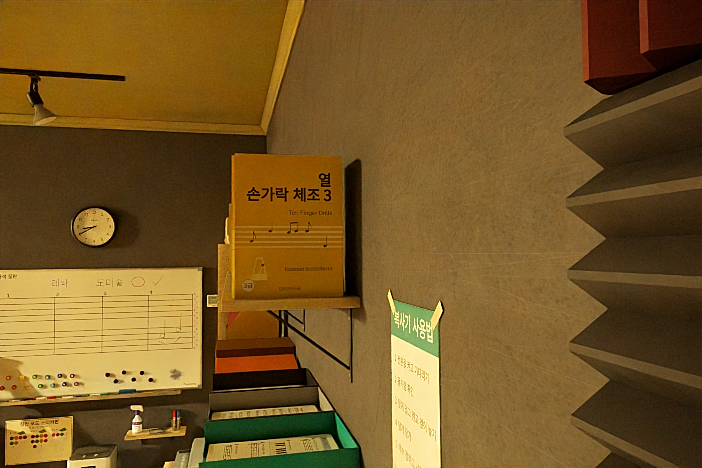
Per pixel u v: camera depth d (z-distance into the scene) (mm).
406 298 825
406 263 826
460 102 632
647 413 315
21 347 3623
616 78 336
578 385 417
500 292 538
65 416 3686
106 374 3731
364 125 1086
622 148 337
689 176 265
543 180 464
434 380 707
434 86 712
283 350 2232
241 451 1219
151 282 3833
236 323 2483
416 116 781
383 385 950
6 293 3616
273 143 3414
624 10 331
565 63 433
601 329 347
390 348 908
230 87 3115
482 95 576
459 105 634
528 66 487
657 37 288
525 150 492
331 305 1098
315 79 1717
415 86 786
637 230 332
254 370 2014
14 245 3655
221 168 3997
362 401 1101
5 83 3008
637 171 321
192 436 3873
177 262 3897
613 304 351
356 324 1154
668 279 276
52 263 3705
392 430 890
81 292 3724
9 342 3608
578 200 348
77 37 2380
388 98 921
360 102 1120
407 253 821
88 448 3588
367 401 1061
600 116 327
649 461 289
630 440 304
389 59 915
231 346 2249
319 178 1133
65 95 3244
